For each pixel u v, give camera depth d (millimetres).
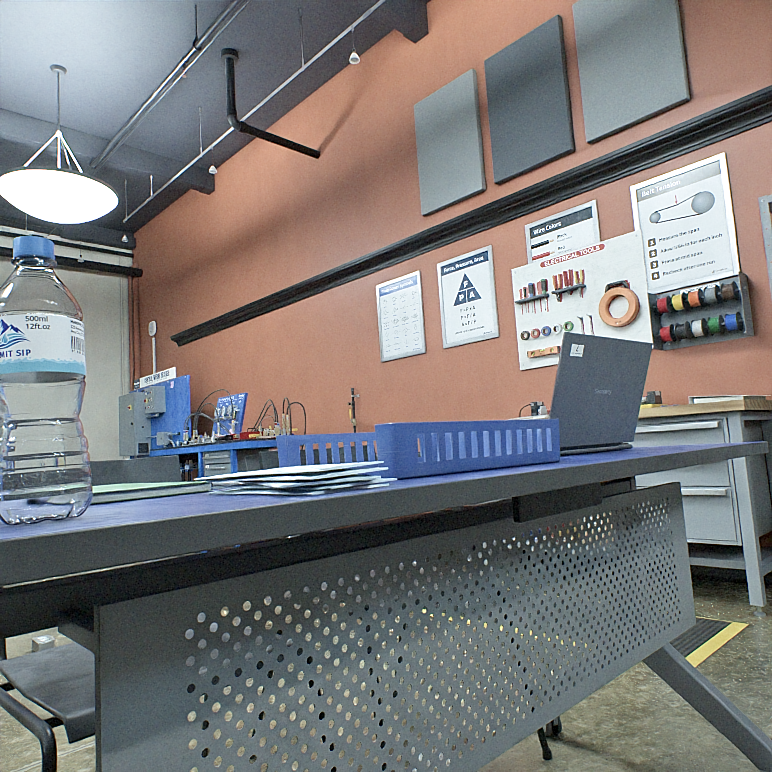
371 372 5166
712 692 1302
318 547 799
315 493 524
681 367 3315
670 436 2770
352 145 5429
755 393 3051
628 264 3531
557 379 1132
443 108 4573
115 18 4742
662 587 1186
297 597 609
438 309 4626
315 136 5841
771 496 2894
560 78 3851
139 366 8851
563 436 1181
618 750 1504
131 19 4763
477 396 4332
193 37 5010
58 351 416
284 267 6174
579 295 3717
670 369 3357
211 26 4414
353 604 656
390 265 5009
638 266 3487
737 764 1407
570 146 3788
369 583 675
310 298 5834
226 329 7018
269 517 443
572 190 3799
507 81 4150
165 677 510
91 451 8463
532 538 902
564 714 1718
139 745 489
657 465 919
